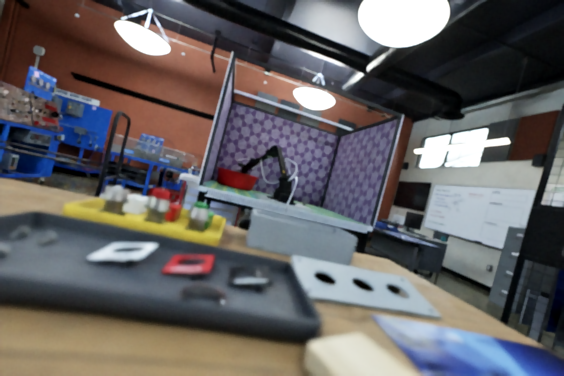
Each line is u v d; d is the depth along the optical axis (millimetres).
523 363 268
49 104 4336
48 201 404
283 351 186
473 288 5057
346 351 177
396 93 6865
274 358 176
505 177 5366
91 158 6774
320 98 5605
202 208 395
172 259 286
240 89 7461
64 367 131
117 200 368
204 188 1528
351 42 5432
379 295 335
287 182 1823
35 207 360
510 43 4063
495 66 5049
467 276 5608
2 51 6142
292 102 7763
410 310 322
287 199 1653
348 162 2445
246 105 2539
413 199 7697
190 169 2807
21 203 363
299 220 535
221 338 182
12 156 3772
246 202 1560
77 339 150
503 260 4343
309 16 4965
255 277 282
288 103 7739
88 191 4801
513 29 4074
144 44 4954
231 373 153
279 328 193
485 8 3743
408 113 8351
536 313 2070
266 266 319
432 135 7732
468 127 6556
